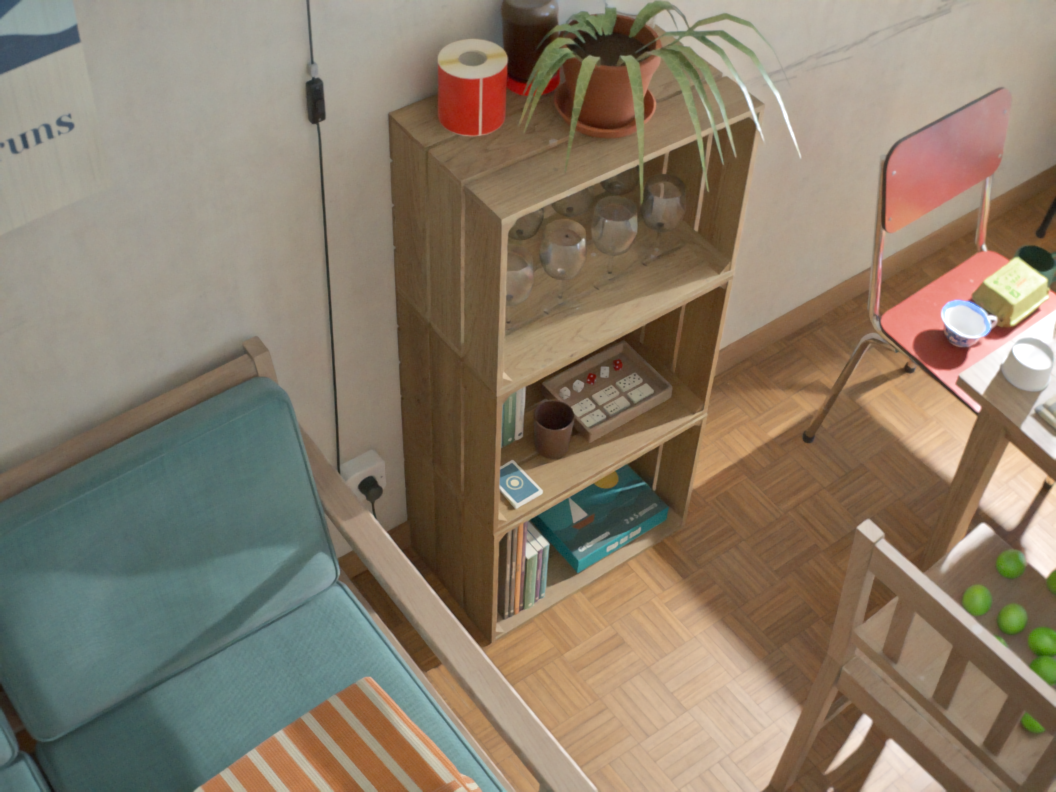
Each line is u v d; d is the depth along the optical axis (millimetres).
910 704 2106
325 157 1992
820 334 3275
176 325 2020
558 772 1889
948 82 2998
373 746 1976
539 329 2213
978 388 2150
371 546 2128
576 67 1902
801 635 2713
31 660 1926
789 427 3075
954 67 2971
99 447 1977
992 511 2941
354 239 2146
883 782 2501
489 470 2286
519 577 2610
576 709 2583
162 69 1705
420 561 2791
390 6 1878
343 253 2151
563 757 1905
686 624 2721
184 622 2070
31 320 1831
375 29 1889
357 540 2134
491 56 1937
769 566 2822
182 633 2075
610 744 2537
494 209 1872
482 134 1979
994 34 2989
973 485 2316
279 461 2056
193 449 1965
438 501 2559
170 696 2104
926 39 2820
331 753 1964
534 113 2021
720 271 2318
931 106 3019
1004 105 2599
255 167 1918
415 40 1950
